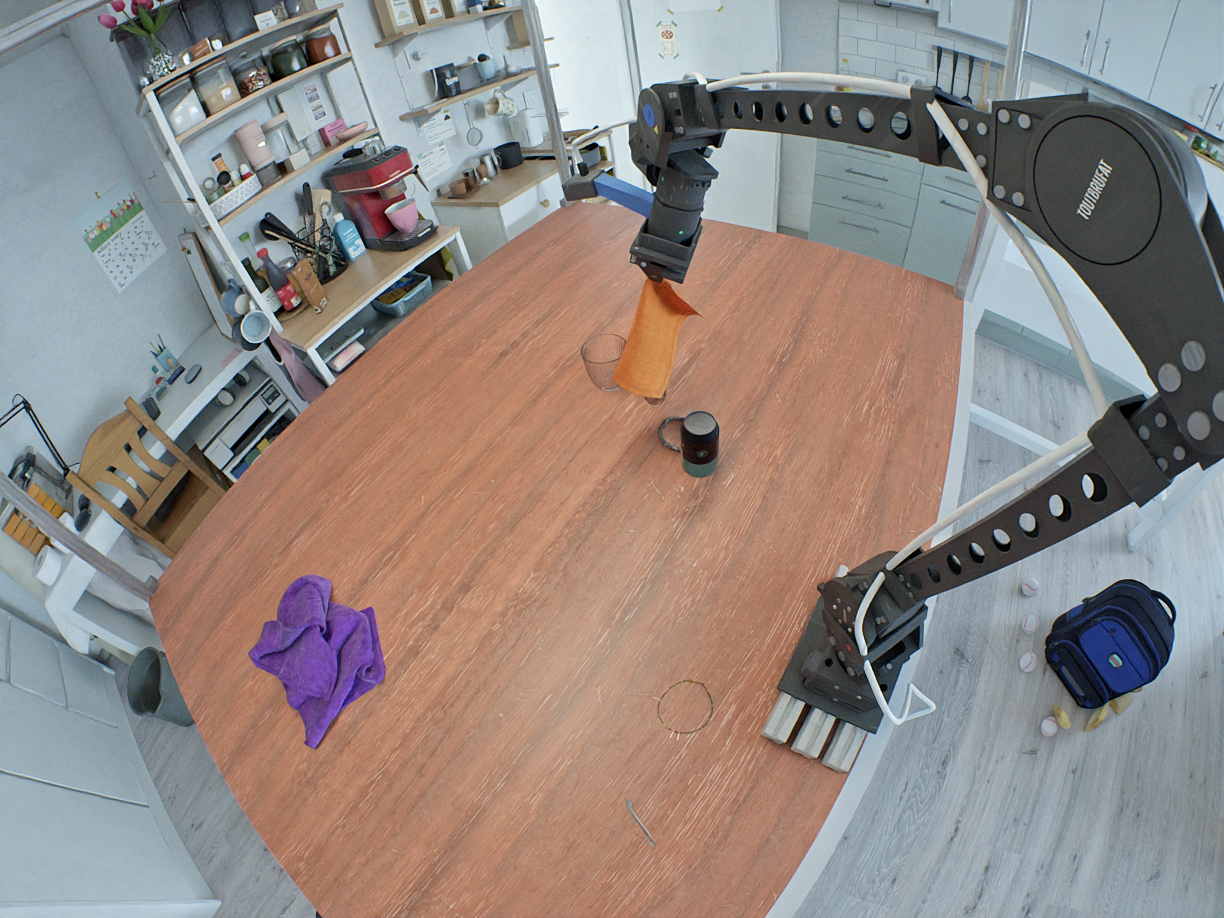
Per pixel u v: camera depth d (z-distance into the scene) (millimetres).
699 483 729
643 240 494
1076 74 893
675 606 616
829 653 449
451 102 1259
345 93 1073
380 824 468
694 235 501
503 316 1098
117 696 1304
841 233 1947
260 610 693
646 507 717
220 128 805
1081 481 149
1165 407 95
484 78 1399
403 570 709
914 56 1387
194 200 746
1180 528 1046
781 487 701
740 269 1085
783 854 400
